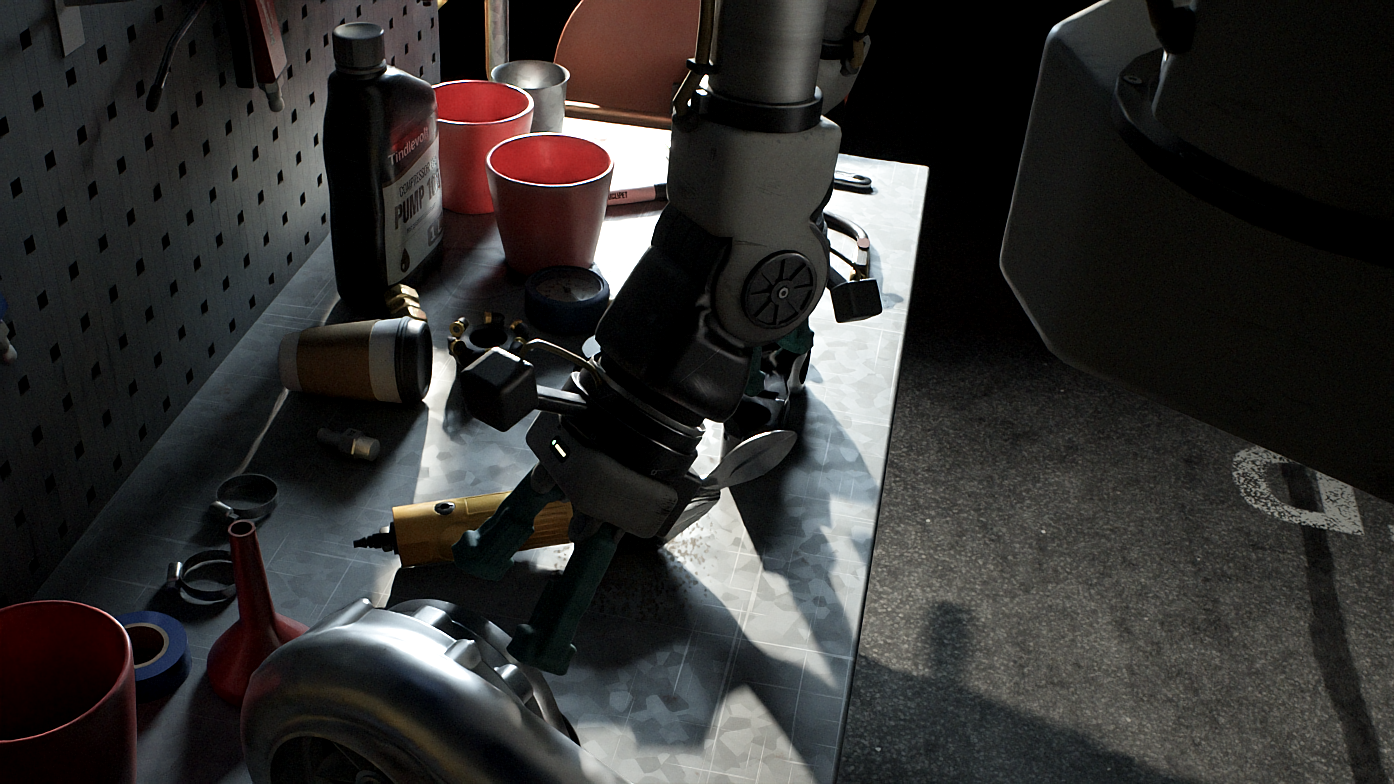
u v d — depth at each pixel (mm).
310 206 1226
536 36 3990
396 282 1166
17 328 830
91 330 914
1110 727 2059
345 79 1058
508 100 1318
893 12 4298
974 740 2028
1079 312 387
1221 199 313
